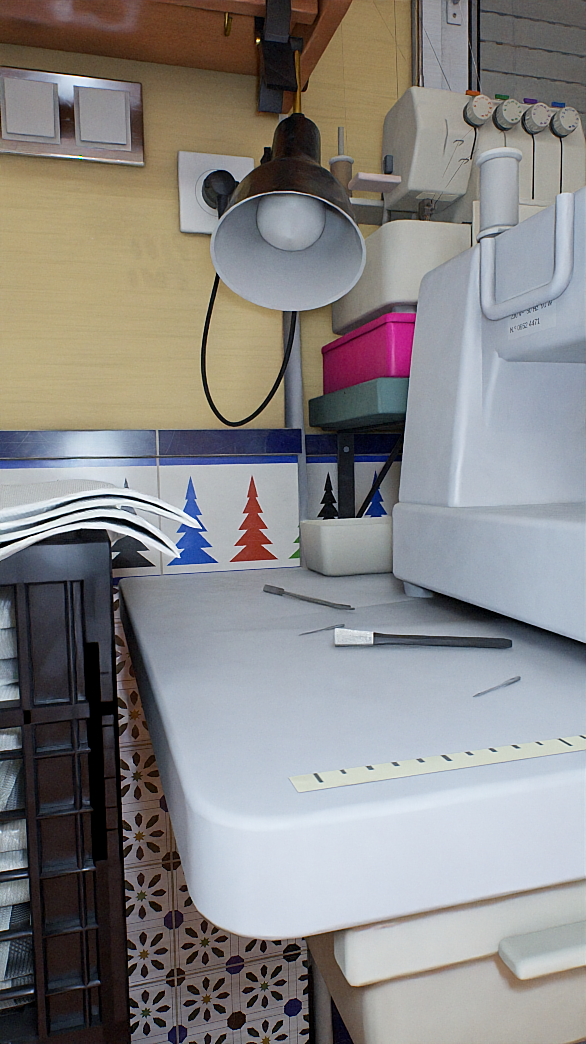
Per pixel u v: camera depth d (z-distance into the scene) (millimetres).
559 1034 300
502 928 260
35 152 726
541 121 755
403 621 483
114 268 763
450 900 233
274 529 820
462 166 764
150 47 727
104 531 309
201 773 249
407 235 681
